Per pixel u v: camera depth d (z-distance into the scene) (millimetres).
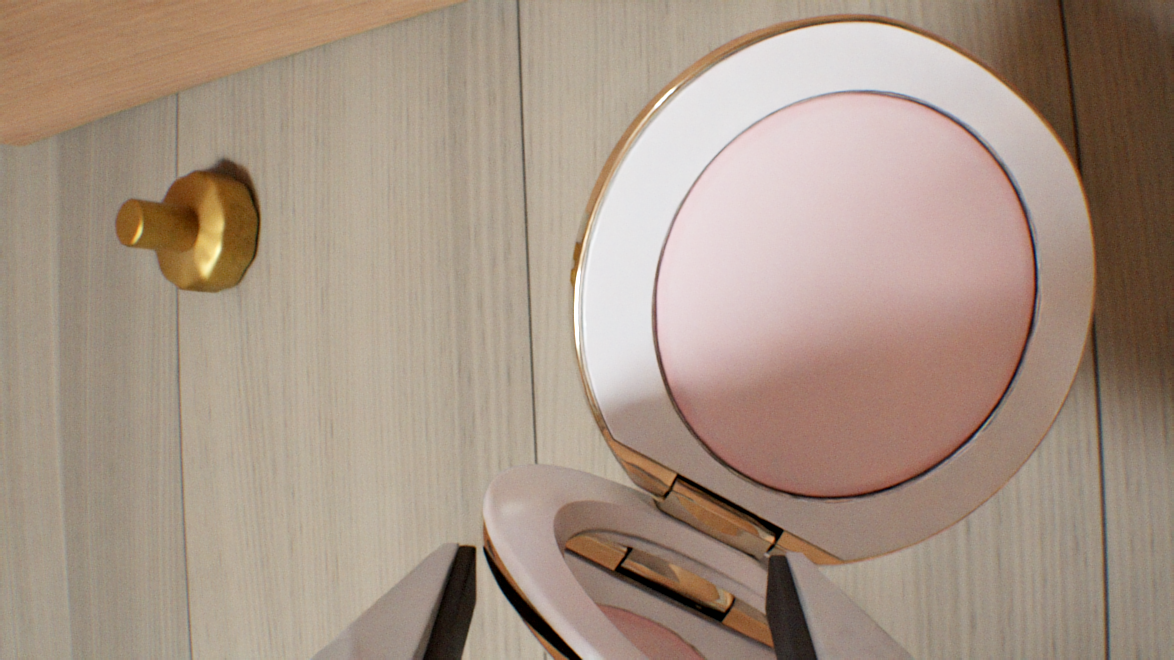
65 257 504
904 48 182
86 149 499
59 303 505
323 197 423
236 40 409
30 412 514
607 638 134
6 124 483
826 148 184
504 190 382
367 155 413
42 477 508
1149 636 277
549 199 373
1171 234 279
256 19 390
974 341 195
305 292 425
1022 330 196
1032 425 199
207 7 376
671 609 163
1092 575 285
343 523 412
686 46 350
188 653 453
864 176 186
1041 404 199
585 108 367
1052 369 198
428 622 126
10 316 525
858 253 188
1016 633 295
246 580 437
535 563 142
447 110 395
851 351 191
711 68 177
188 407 456
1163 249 280
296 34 407
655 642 149
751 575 191
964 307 193
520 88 380
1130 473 282
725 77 178
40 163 518
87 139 499
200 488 451
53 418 504
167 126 470
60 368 503
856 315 190
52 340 507
